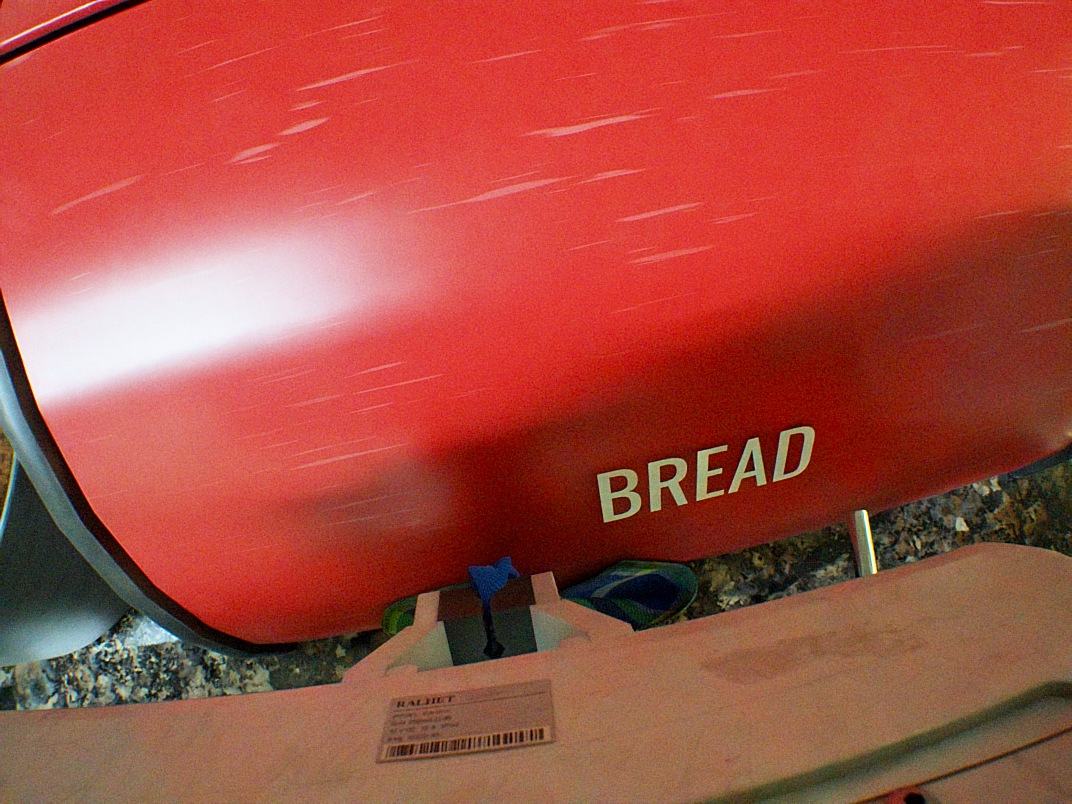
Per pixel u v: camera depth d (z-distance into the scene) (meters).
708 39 0.125
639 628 0.206
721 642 0.088
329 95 0.124
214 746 0.077
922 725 0.063
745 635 0.088
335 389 0.139
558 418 0.148
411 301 0.132
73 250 0.124
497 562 0.144
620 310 0.138
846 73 0.125
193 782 0.070
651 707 0.077
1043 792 0.051
